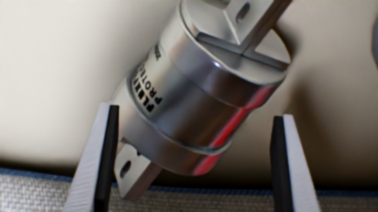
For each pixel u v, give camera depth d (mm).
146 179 223
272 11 197
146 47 223
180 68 199
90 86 227
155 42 223
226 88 198
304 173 180
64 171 245
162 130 207
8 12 207
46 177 235
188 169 212
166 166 210
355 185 279
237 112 206
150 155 209
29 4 207
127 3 213
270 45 210
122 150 232
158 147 207
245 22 202
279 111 249
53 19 211
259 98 203
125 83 213
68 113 231
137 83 210
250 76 198
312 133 258
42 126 232
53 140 236
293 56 237
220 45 200
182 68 199
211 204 251
